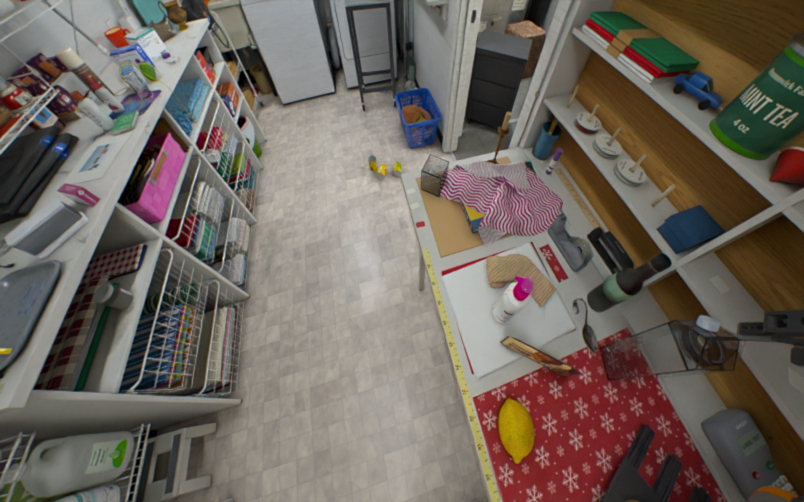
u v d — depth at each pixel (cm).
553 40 77.6
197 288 122.2
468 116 233.4
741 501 41.9
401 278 165.1
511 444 43.7
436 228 73.9
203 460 117.3
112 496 74.9
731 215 43.8
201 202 135.4
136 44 115.0
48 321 57.2
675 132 50.4
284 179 211.3
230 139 177.3
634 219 63.9
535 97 92.6
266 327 150.4
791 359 27.5
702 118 40.4
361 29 233.3
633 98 57.7
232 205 159.7
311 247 177.7
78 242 69.0
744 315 41.1
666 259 43.0
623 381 53.0
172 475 96.9
